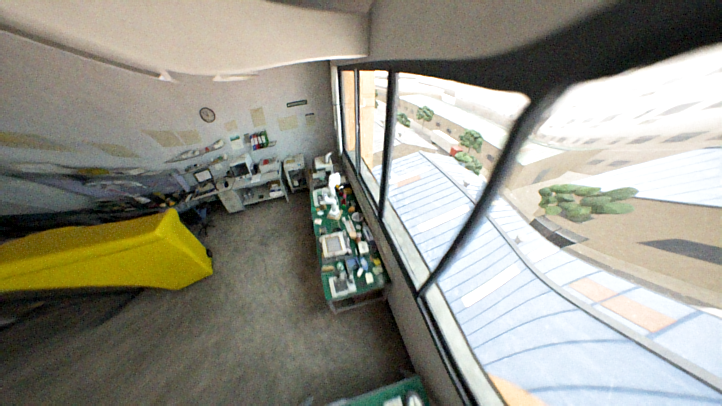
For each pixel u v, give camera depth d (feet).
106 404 5.453
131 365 5.898
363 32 3.256
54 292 8.251
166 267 6.651
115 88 7.500
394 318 7.046
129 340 6.403
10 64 7.241
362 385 5.224
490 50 1.240
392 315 7.164
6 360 6.717
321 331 6.958
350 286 5.989
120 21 2.635
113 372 5.881
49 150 8.764
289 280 8.777
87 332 6.847
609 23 0.883
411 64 2.369
